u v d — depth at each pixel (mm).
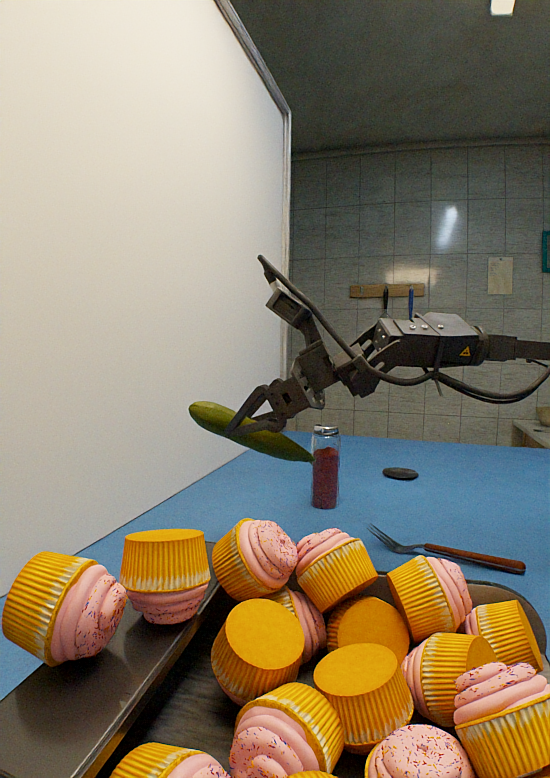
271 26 1437
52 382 480
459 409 2391
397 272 2432
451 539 582
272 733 206
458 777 178
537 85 1670
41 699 199
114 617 231
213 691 299
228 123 896
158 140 653
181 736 256
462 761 185
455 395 2392
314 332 483
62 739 176
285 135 1272
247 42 928
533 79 1631
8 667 314
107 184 549
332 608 337
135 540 270
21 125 409
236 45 909
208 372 862
